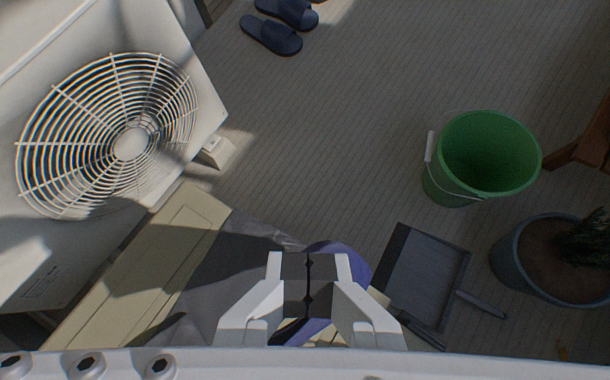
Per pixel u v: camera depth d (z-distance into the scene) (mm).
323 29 1382
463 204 1038
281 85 1306
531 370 80
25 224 715
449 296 1027
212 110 1049
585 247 784
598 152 940
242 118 1267
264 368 76
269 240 547
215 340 90
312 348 82
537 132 1189
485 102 1237
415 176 1158
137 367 76
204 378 74
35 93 594
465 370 78
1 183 630
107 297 533
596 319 997
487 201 1119
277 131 1241
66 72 617
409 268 1056
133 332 515
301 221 1125
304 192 1159
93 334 515
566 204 1105
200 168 1207
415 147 1193
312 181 1170
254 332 93
